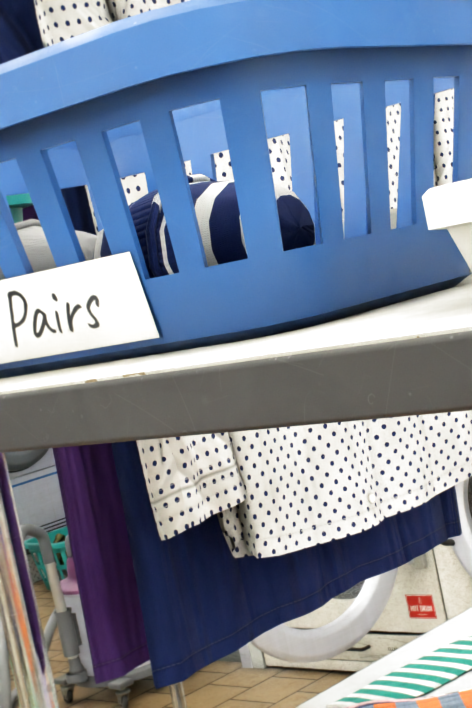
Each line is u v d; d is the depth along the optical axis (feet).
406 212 2.145
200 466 3.616
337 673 15.019
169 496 3.498
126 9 3.587
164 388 1.485
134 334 1.809
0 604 3.933
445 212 1.465
